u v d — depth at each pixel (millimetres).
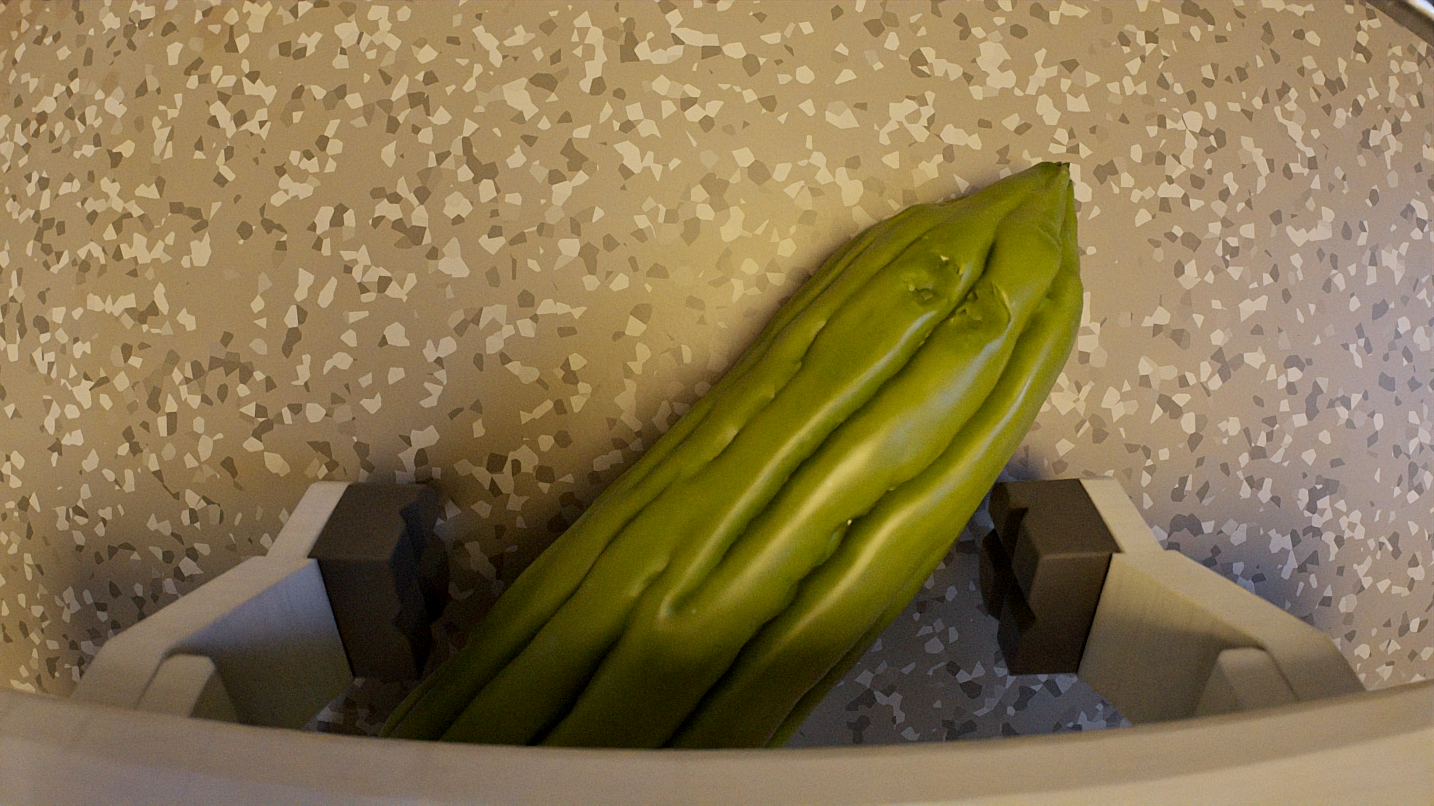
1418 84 122
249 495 121
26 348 119
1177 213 122
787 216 121
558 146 120
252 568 87
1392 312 124
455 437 121
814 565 91
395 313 120
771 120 120
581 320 121
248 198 119
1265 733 57
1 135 117
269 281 120
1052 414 123
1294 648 74
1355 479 125
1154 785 54
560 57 119
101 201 118
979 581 113
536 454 122
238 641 82
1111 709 126
